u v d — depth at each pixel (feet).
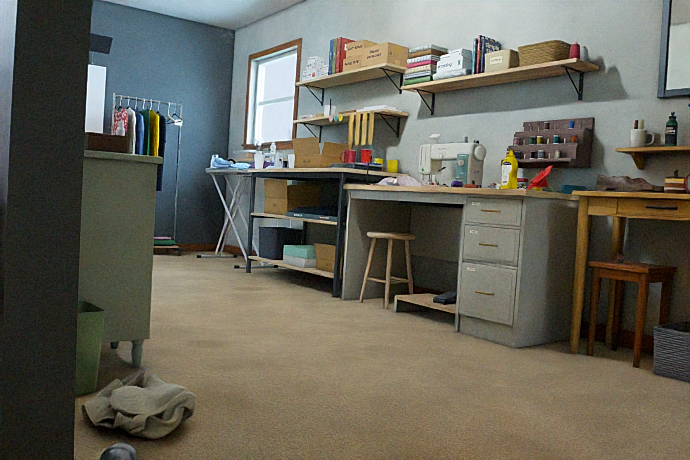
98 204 6.555
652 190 8.331
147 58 19.655
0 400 3.316
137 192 6.805
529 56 10.590
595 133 10.255
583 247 8.973
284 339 8.902
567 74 10.710
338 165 13.534
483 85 12.215
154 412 5.181
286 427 5.478
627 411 6.460
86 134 6.500
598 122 10.212
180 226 20.798
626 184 8.553
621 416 6.286
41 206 3.311
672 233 9.171
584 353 9.126
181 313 10.296
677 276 9.094
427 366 7.885
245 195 20.503
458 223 12.554
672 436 5.754
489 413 6.183
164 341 8.308
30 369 3.336
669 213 7.960
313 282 15.197
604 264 8.773
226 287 13.487
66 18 3.310
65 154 3.367
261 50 19.846
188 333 8.877
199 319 9.908
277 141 18.655
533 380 7.498
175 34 20.156
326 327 9.929
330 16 16.701
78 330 5.836
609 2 10.066
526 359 8.559
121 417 4.957
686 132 9.024
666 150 8.901
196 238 21.188
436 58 12.714
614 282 9.654
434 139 13.369
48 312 3.374
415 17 13.935
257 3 18.218
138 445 4.860
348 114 14.633
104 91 18.868
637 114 9.656
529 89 11.365
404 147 14.154
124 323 6.825
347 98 15.985
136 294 6.885
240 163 18.630
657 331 8.068
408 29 14.121
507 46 11.796
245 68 20.733
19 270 3.267
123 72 19.226
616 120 9.948
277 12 19.012
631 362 8.702
